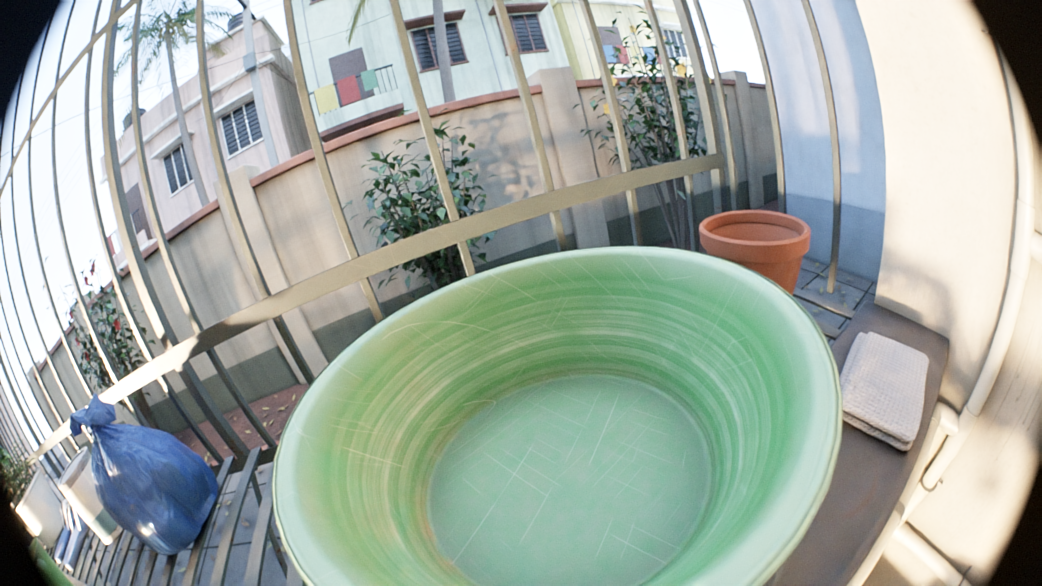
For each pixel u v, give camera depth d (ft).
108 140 0.478
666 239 10.696
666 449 0.742
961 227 0.362
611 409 0.931
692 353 0.812
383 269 1.102
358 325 8.265
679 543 0.513
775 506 0.227
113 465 0.432
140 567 2.084
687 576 0.254
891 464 0.381
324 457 0.562
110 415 0.473
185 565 2.649
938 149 0.367
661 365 0.920
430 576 0.462
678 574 0.308
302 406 0.623
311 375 1.137
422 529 0.662
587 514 0.648
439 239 1.136
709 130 1.387
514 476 0.803
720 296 0.712
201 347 0.918
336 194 0.977
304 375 1.119
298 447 0.509
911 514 0.566
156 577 2.091
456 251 6.263
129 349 4.249
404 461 0.801
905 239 0.645
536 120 1.111
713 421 0.696
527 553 0.593
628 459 0.754
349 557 0.339
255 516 3.984
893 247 0.712
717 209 1.570
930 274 0.555
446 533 0.677
